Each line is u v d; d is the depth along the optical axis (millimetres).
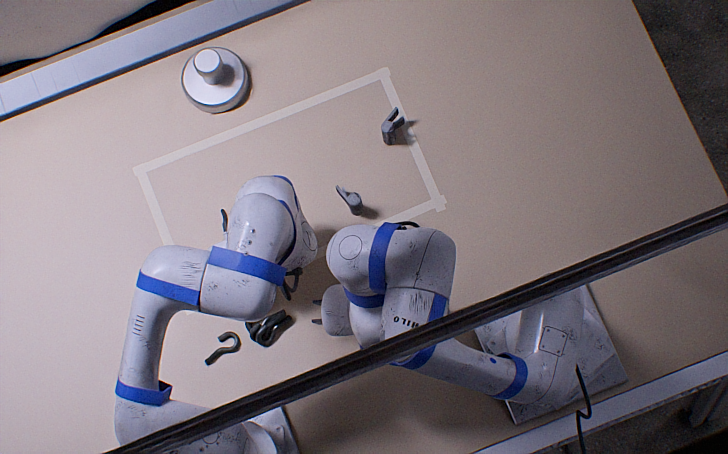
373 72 2672
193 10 1881
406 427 2512
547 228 2582
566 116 2630
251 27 2709
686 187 2585
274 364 2553
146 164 2656
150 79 2696
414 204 2607
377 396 2528
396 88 2662
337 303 2464
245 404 1774
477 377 2178
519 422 2492
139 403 2242
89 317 2594
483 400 2516
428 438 2506
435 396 2522
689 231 1788
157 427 2238
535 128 2628
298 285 2584
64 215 2642
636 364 2515
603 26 2667
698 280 2543
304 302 2576
